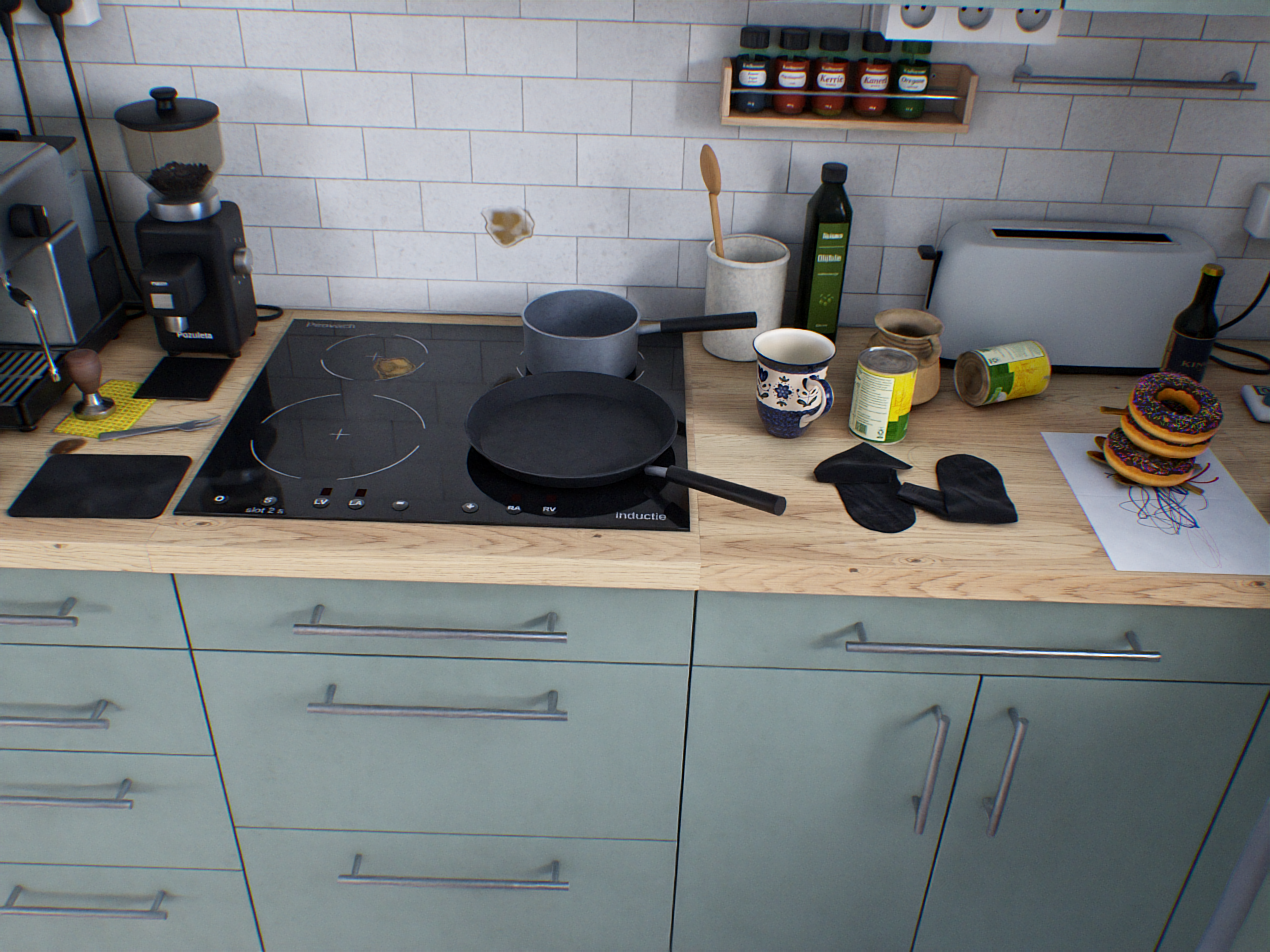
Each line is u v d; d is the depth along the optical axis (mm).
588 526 1285
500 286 1727
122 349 1624
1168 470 1360
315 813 1529
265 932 1670
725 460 1418
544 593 1319
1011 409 1548
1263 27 1509
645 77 1557
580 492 1339
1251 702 1392
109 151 1625
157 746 1465
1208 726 1414
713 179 1500
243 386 1543
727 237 1643
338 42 1539
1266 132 1583
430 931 1662
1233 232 1662
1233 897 1652
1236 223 1654
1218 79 1546
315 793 1507
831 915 1626
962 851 1548
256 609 1339
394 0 1509
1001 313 1586
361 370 1579
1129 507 1353
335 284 1730
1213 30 1512
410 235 1686
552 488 1345
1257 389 1567
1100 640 1342
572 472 1366
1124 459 1376
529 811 1519
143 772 1491
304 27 1530
